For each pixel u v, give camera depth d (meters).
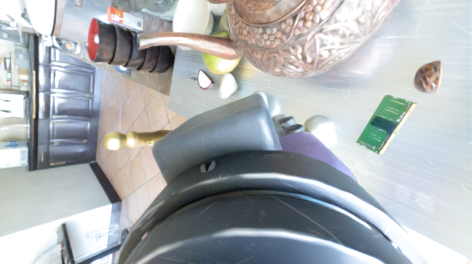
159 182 2.370
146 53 0.562
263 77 0.352
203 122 0.051
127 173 3.047
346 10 0.155
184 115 0.516
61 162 3.770
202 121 0.053
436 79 0.193
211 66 0.365
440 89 0.207
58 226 2.680
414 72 0.220
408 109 0.222
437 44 0.209
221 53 0.254
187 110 0.507
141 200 2.714
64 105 3.549
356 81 0.256
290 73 0.215
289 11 0.167
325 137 0.253
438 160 0.209
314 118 0.266
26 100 3.218
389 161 0.234
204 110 0.462
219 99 0.428
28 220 2.582
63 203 2.945
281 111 0.329
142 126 2.675
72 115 3.671
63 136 3.672
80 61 3.527
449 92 0.203
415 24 0.219
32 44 3.068
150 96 2.510
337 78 0.271
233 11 0.214
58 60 3.327
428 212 0.214
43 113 3.388
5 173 3.340
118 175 3.314
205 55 0.362
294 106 0.313
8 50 3.399
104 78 3.786
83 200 3.076
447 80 0.204
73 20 0.885
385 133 0.235
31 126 3.331
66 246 2.406
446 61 0.205
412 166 0.221
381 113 0.237
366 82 0.249
